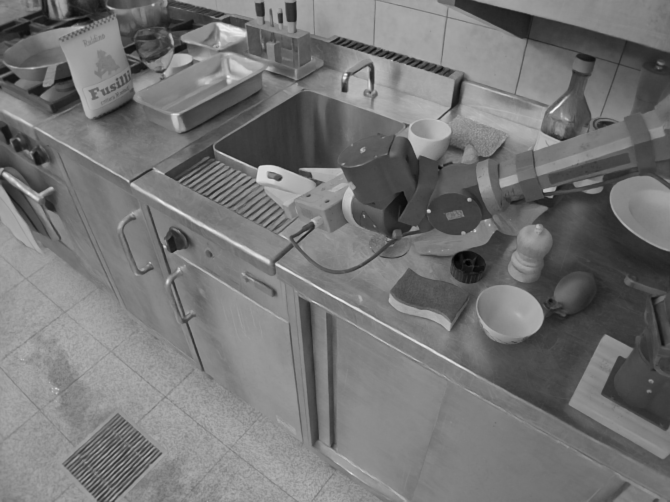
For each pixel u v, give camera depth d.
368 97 1.294
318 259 0.881
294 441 1.576
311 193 0.637
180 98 1.287
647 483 0.625
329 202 0.599
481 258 0.851
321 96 1.312
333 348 1.065
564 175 0.463
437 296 0.786
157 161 1.095
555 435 0.684
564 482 0.774
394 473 1.213
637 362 0.618
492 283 0.839
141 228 1.210
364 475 1.317
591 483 0.734
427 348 0.750
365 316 0.798
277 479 1.490
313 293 0.853
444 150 1.050
